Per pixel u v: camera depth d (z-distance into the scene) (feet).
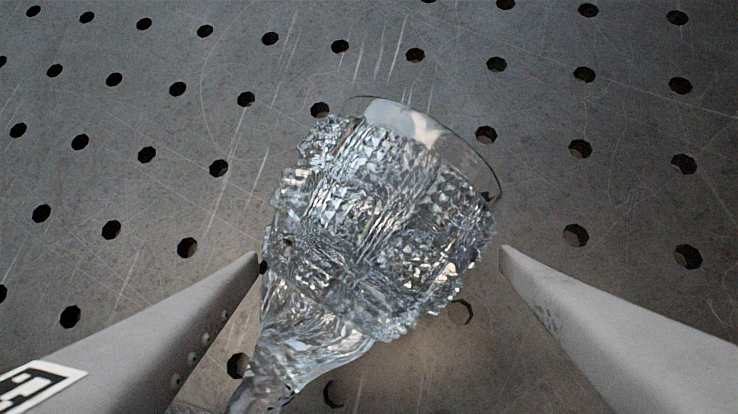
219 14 0.943
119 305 0.705
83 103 0.889
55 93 0.910
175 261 0.724
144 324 0.318
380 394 0.605
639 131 0.713
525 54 0.802
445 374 0.605
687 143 0.695
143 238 0.749
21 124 0.895
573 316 0.317
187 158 0.803
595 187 0.685
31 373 0.254
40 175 0.830
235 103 0.841
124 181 0.801
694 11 0.793
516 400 0.582
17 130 0.899
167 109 0.856
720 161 0.676
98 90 0.898
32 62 0.956
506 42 0.818
